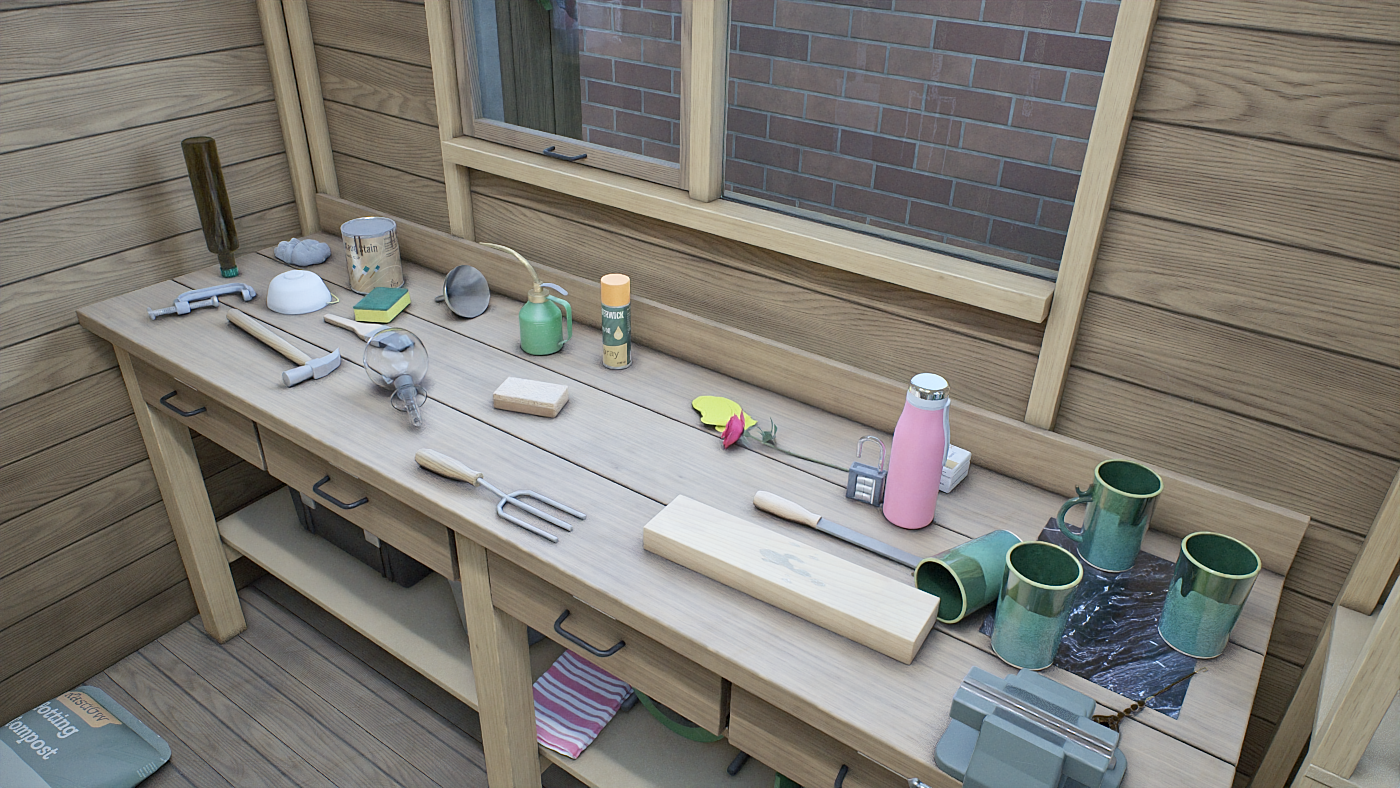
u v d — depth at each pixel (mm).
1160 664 1117
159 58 1898
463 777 1981
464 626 1930
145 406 1948
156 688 2165
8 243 1781
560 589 1314
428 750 2037
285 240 2253
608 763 1683
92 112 1829
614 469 1436
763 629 1152
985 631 1157
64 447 1982
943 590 1205
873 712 1046
